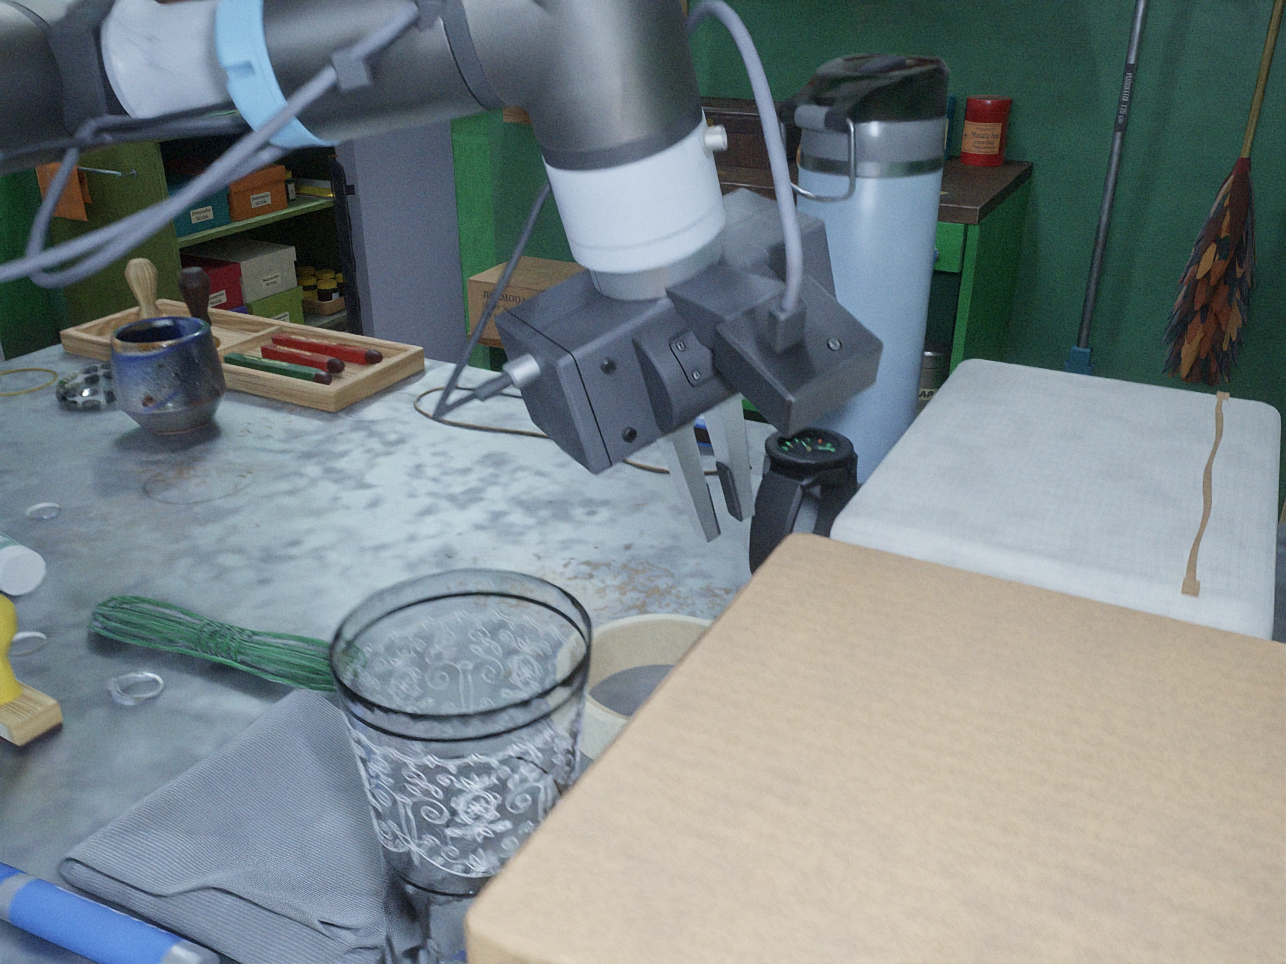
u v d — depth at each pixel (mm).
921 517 471
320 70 392
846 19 1929
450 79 389
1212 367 1764
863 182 603
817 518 639
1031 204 1906
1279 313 1796
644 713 301
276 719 480
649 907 241
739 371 392
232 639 545
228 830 429
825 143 607
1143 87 1761
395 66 387
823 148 609
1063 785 275
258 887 387
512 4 369
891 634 335
